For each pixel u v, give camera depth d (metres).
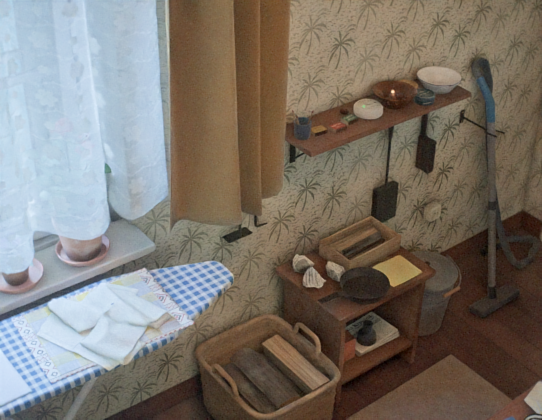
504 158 3.961
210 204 2.505
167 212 2.868
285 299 3.362
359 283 3.201
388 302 3.504
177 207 2.532
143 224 2.828
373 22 3.038
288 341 3.330
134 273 2.614
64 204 2.349
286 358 3.248
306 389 3.158
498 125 3.808
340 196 3.364
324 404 3.103
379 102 3.074
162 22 2.512
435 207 3.723
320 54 2.956
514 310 3.796
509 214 4.221
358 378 3.459
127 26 2.174
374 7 3.006
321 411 3.111
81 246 2.583
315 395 3.009
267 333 3.390
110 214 2.931
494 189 3.589
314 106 3.055
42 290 2.532
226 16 2.183
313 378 3.149
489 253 3.722
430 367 3.492
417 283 3.231
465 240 4.069
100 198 2.554
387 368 3.505
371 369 3.501
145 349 2.348
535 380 3.431
